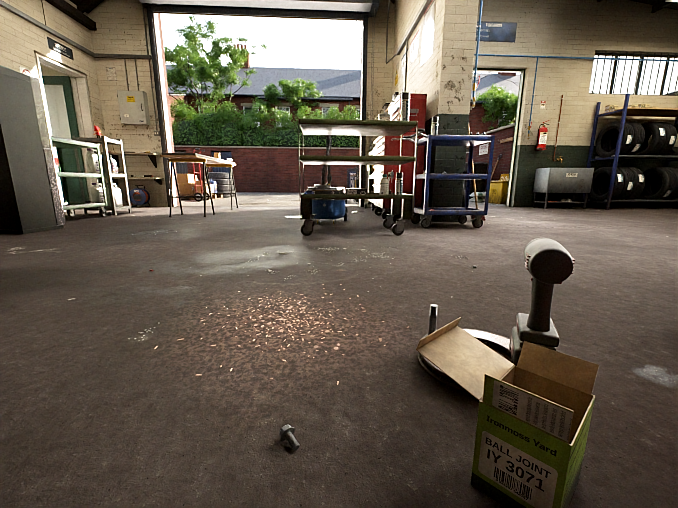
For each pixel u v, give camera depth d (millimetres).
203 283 1350
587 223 3556
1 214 2573
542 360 485
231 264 1669
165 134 5443
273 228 3012
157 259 1768
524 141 5859
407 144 3534
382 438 533
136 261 1720
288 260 1763
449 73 3258
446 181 3486
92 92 5119
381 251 2013
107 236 2510
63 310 1057
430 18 3533
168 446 514
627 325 969
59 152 3818
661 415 590
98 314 1027
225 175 9198
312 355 789
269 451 506
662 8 5389
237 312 1049
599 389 665
